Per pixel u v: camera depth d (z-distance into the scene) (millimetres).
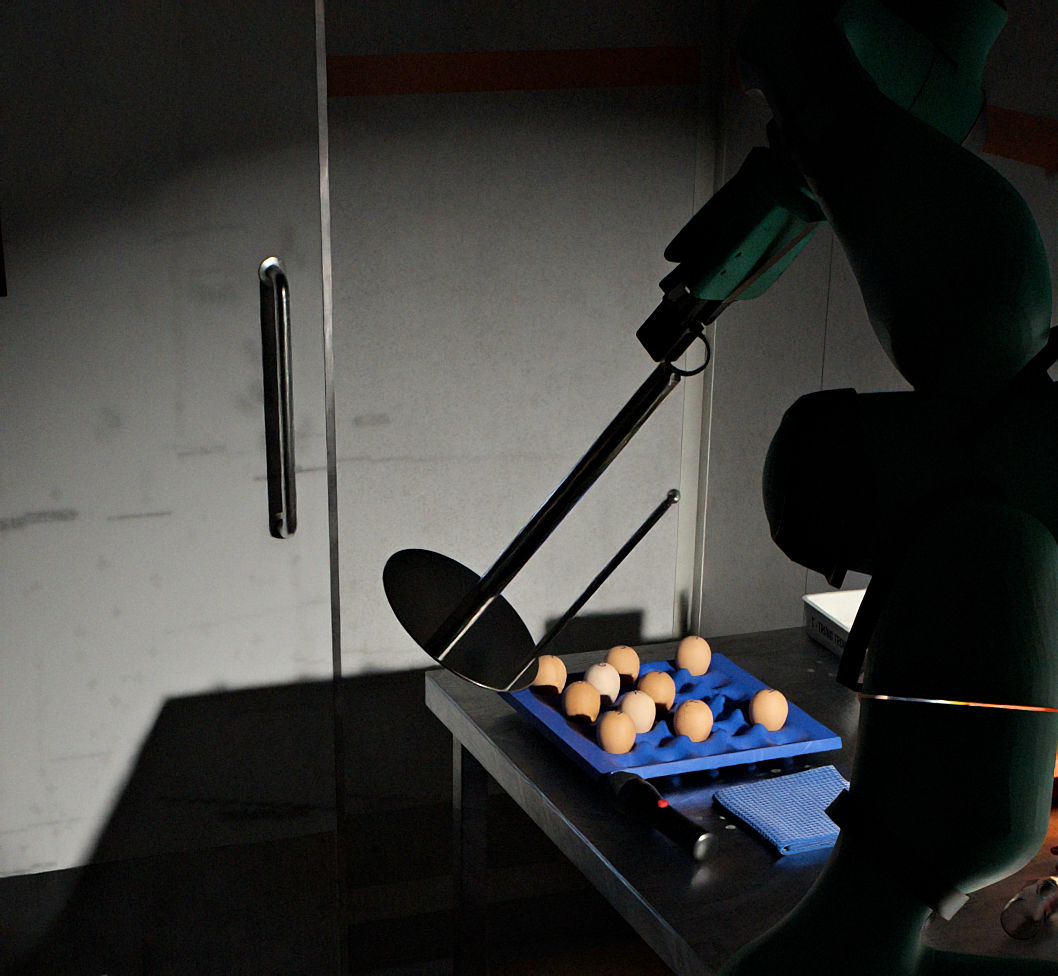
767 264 1694
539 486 3619
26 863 3534
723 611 3702
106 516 3328
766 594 3542
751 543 3564
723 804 2372
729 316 3513
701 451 3681
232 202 3187
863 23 1469
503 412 3540
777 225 1661
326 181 3219
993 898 2194
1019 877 2237
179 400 3288
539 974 3904
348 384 3431
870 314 1322
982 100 1516
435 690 2721
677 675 2665
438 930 3929
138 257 3176
